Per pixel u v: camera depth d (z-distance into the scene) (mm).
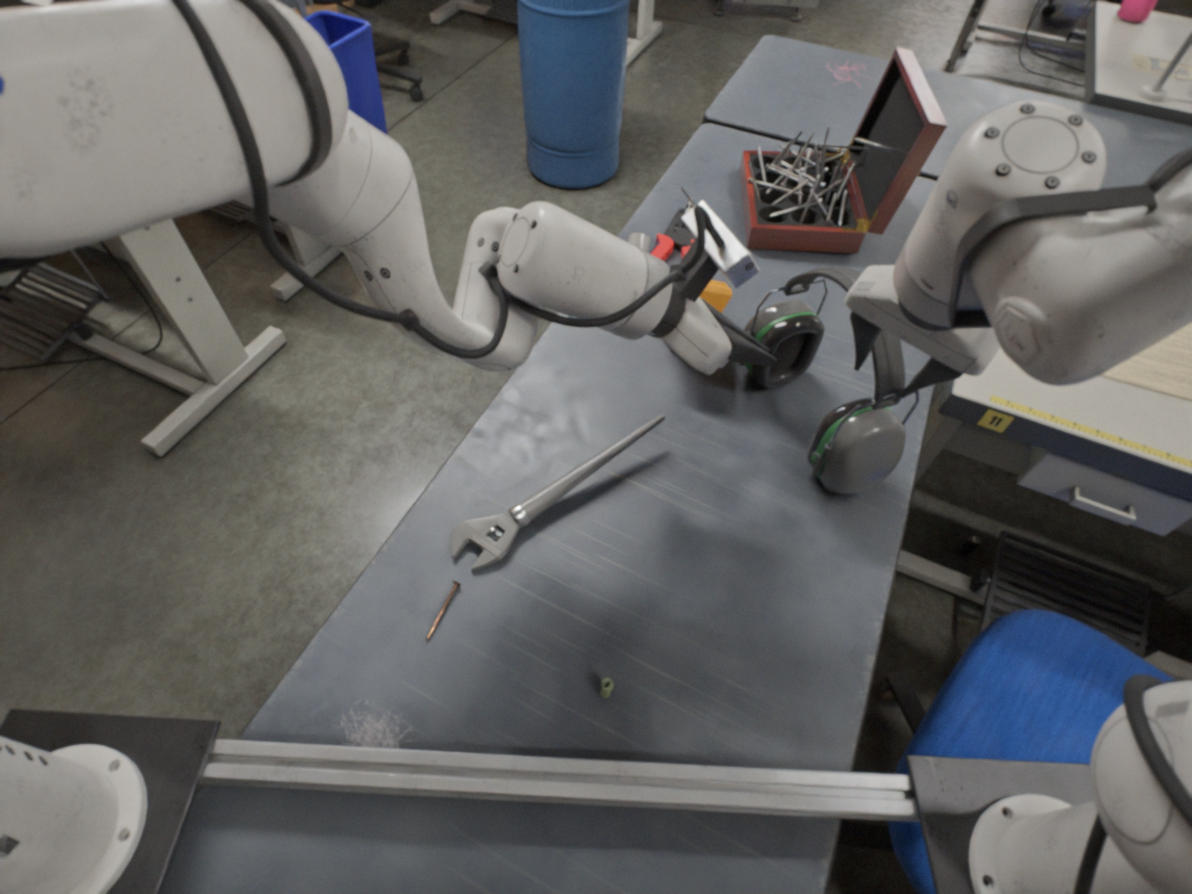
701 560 685
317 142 322
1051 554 1406
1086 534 1565
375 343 1894
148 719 545
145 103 267
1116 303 309
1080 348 318
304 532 1522
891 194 912
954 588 1427
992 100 1313
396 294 473
